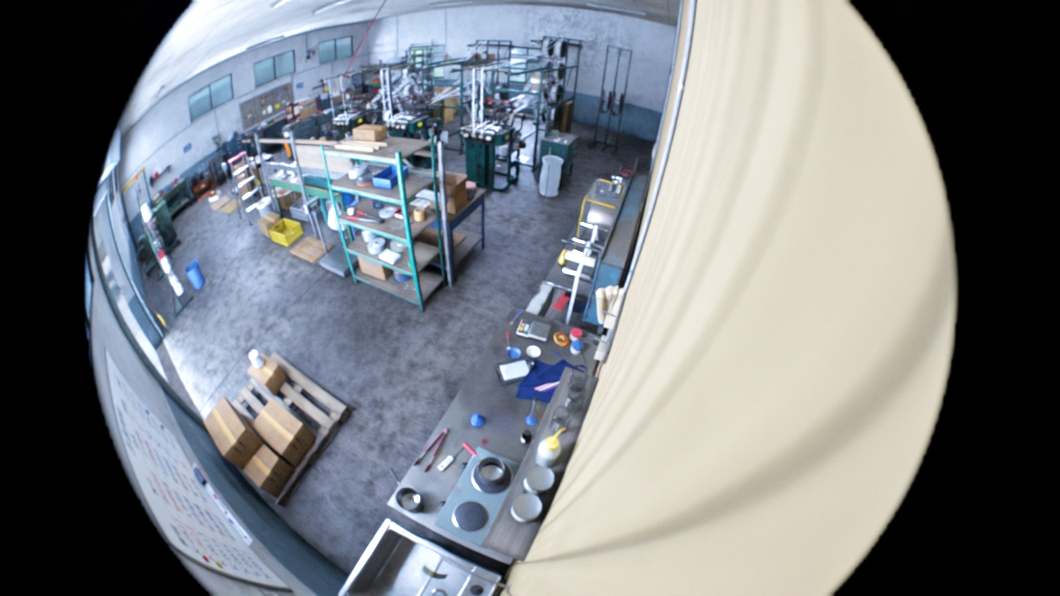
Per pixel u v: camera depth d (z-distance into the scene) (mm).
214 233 4350
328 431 2235
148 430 591
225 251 3971
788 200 109
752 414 96
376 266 3419
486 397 1830
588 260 2264
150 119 2769
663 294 422
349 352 2946
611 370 874
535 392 1862
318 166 3395
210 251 3961
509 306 3531
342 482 2038
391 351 3008
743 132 192
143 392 826
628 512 187
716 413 130
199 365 2469
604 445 446
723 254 199
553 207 5085
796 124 101
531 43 7830
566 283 2724
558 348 2111
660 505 142
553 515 703
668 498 137
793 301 92
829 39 51
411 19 8248
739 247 168
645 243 1215
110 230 1162
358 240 3407
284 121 7774
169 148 4058
